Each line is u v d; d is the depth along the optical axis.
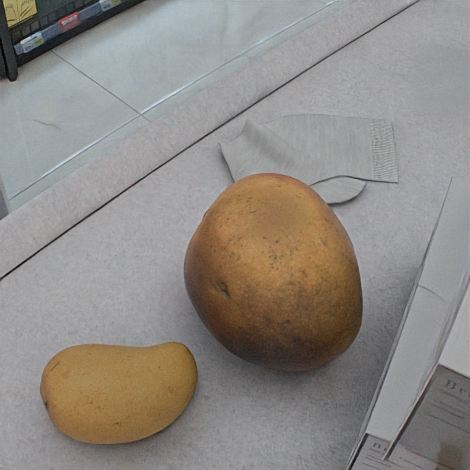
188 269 0.476
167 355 0.462
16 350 0.515
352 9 0.778
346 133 0.671
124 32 2.061
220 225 0.456
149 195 0.617
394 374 0.386
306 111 0.693
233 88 0.684
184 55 1.985
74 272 0.563
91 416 0.428
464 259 0.438
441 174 0.642
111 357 0.448
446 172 0.644
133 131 1.775
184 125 0.653
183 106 0.656
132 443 0.471
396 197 0.622
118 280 0.559
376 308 0.546
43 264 0.568
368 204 0.615
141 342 0.523
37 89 1.886
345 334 0.458
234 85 0.684
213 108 0.670
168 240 0.586
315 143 0.660
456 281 0.427
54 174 1.676
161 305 0.545
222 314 0.453
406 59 0.757
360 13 0.782
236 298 0.444
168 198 0.615
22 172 1.680
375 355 0.520
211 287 0.455
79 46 2.016
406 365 0.389
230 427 0.481
